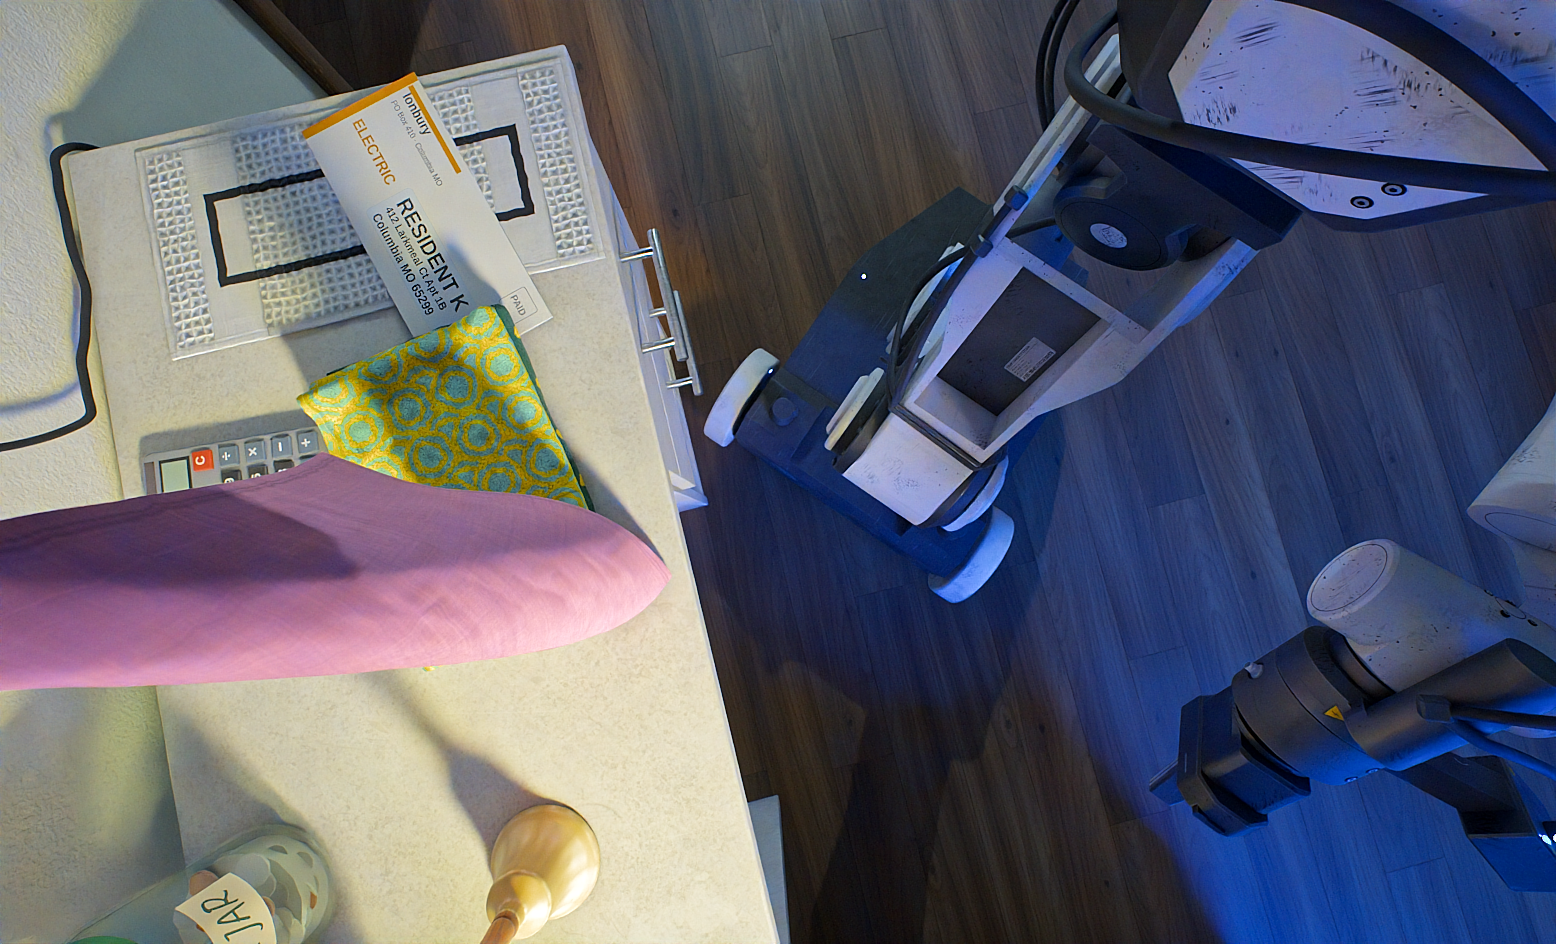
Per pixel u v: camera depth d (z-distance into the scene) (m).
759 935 0.439
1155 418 1.236
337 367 0.468
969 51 1.295
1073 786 1.177
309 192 0.476
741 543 1.207
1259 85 0.235
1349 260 1.268
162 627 0.144
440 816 0.443
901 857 1.163
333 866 0.440
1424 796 1.183
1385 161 0.170
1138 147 0.349
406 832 0.442
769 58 1.288
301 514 0.217
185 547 0.163
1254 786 0.431
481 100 0.484
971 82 1.289
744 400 1.029
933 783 1.175
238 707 0.448
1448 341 1.256
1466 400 1.247
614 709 0.450
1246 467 1.231
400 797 0.444
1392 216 0.265
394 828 0.442
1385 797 1.182
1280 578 1.214
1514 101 0.171
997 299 0.518
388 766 0.445
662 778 0.447
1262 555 1.217
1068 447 1.230
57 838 0.391
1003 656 1.195
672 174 1.266
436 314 0.467
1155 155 0.346
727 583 1.200
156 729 0.467
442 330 0.430
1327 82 0.218
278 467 0.448
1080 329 0.500
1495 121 0.186
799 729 1.180
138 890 0.429
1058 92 1.290
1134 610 1.205
